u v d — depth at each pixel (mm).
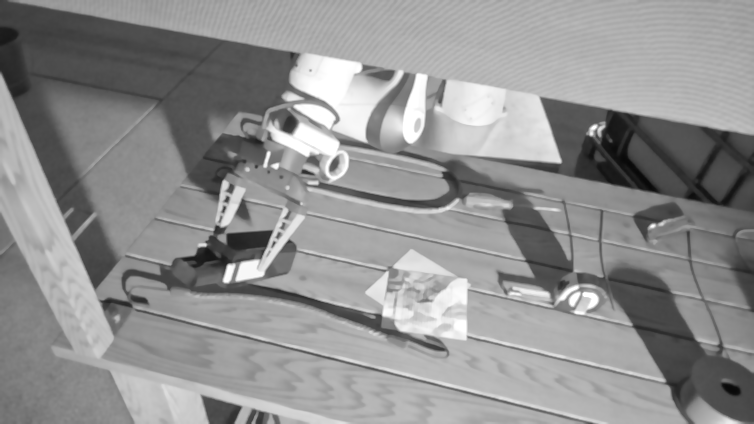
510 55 383
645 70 368
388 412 732
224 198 783
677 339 856
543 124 1369
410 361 792
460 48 388
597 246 998
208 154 1114
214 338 797
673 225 1036
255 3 402
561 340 839
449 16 375
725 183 1974
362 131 800
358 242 961
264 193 1038
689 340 864
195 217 978
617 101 387
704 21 341
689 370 816
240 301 849
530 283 920
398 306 863
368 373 773
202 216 981
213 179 1058
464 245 975
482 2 364
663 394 783
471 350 814
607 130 2585
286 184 751
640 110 387
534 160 1253
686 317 890
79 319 696
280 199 1029
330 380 761
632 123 2381
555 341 837
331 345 803
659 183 2307
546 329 852
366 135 799
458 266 936
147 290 852
